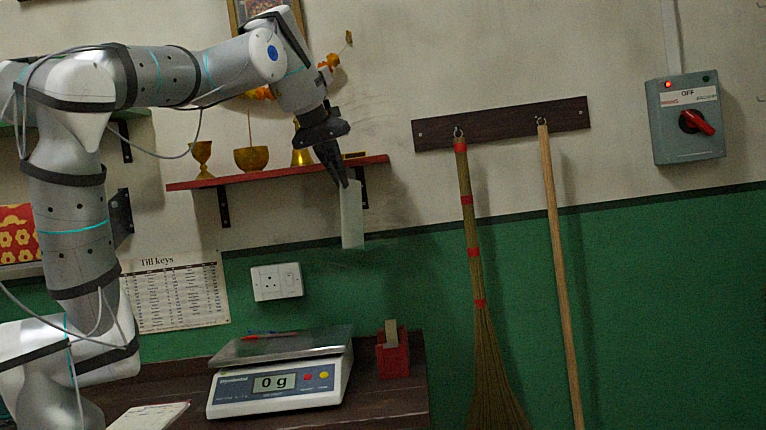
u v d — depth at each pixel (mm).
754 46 1803
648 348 1857
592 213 1846
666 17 1794
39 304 1935
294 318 1901
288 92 1423
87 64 1028
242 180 1693
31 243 1788
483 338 1791
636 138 1830
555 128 1825
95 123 1047
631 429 1870
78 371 1102
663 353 1856
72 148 1037
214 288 1902
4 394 1084
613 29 1818
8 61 1091
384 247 1878
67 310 1105
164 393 1778
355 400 1517
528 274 1863
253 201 1889
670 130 1751
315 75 1437
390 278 1882
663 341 1854
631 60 1820
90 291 1085
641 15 1813
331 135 1473
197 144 1742
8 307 1940
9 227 1789
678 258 1841
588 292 1857
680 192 1831
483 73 1841
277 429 1405
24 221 1788
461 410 1891
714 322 1845
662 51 1815
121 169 1903
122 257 1916
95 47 1155
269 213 1889
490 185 1855
